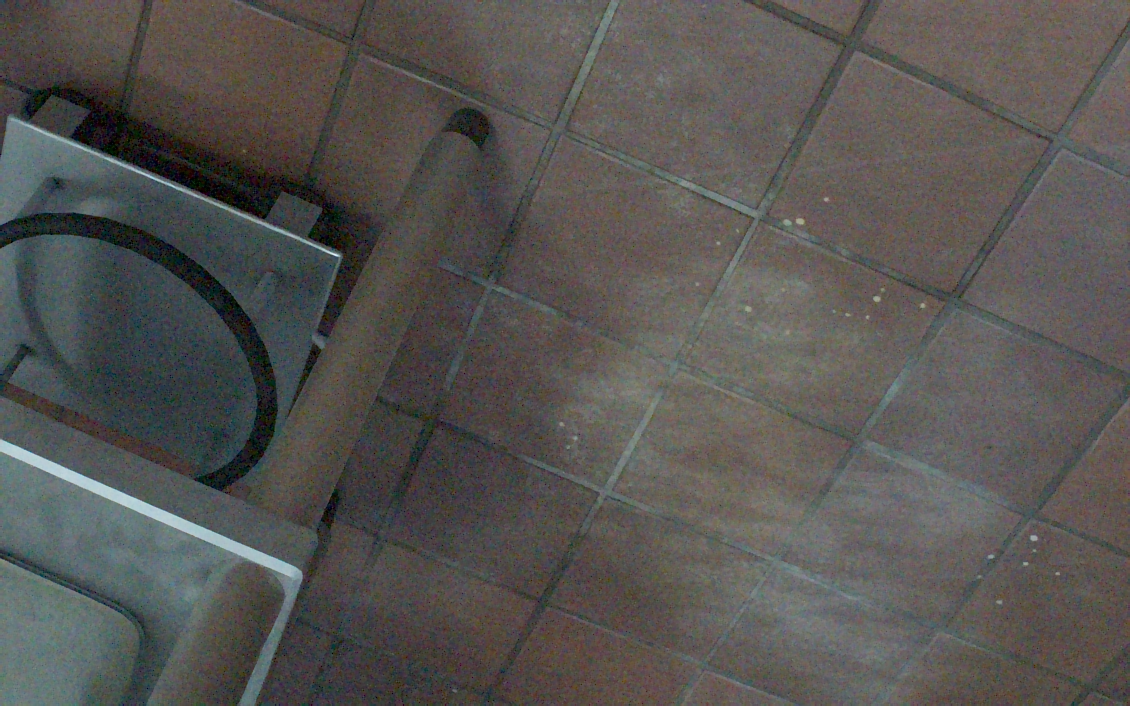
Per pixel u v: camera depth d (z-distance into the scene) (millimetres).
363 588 1580
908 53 1129
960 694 1505
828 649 1500
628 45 1171
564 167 1244
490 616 1565
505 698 1637
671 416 1370
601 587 1510
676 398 1357
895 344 1280
